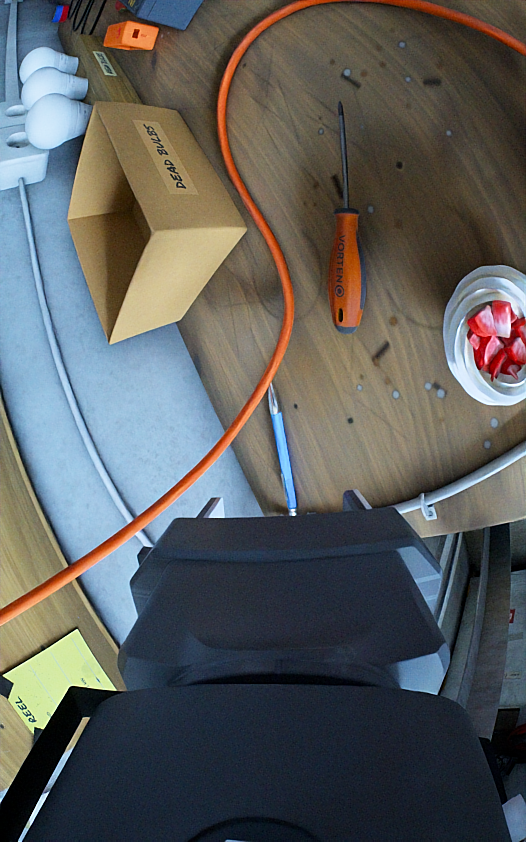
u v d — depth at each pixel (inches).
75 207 10.72
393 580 2.73
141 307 10.26
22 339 9.67
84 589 9.09
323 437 10.39
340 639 2.11
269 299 9.93
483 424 6.23
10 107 8.45
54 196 11.52
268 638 2.28
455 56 2.90
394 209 6.05
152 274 8.69
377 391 8.33
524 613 22.13
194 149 8.91
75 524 9.57
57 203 11.59
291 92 6.23
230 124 8.02
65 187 12.01
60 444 9.93
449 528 7.79
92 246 11.63
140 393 12.52
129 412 12.01
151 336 13.50
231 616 2.62
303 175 7.31
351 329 7.53
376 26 3.65
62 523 9.28
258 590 2.96
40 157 9.77
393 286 6.90
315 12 4.27
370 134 5.53
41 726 5.73
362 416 8.98
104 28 9.21
